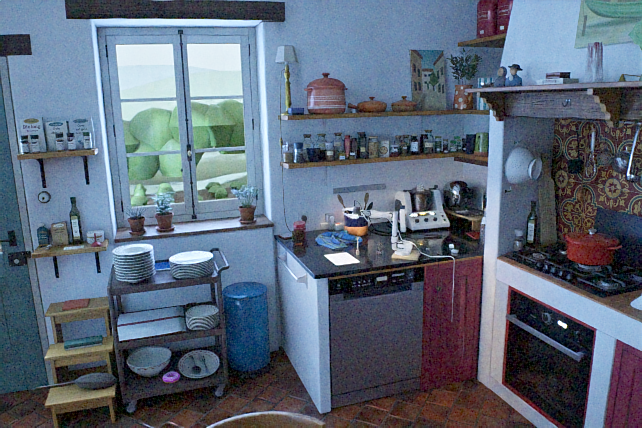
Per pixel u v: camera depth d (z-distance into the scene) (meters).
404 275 2.920
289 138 3.493
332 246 3.249
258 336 3.308
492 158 2.898
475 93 3.970
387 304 2.925
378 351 2.970
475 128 3.848
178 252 3.338
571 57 2.315
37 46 2.839
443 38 3.774
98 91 3.009
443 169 3.996
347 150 3.528
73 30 2.883
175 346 3.456
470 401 2.997
